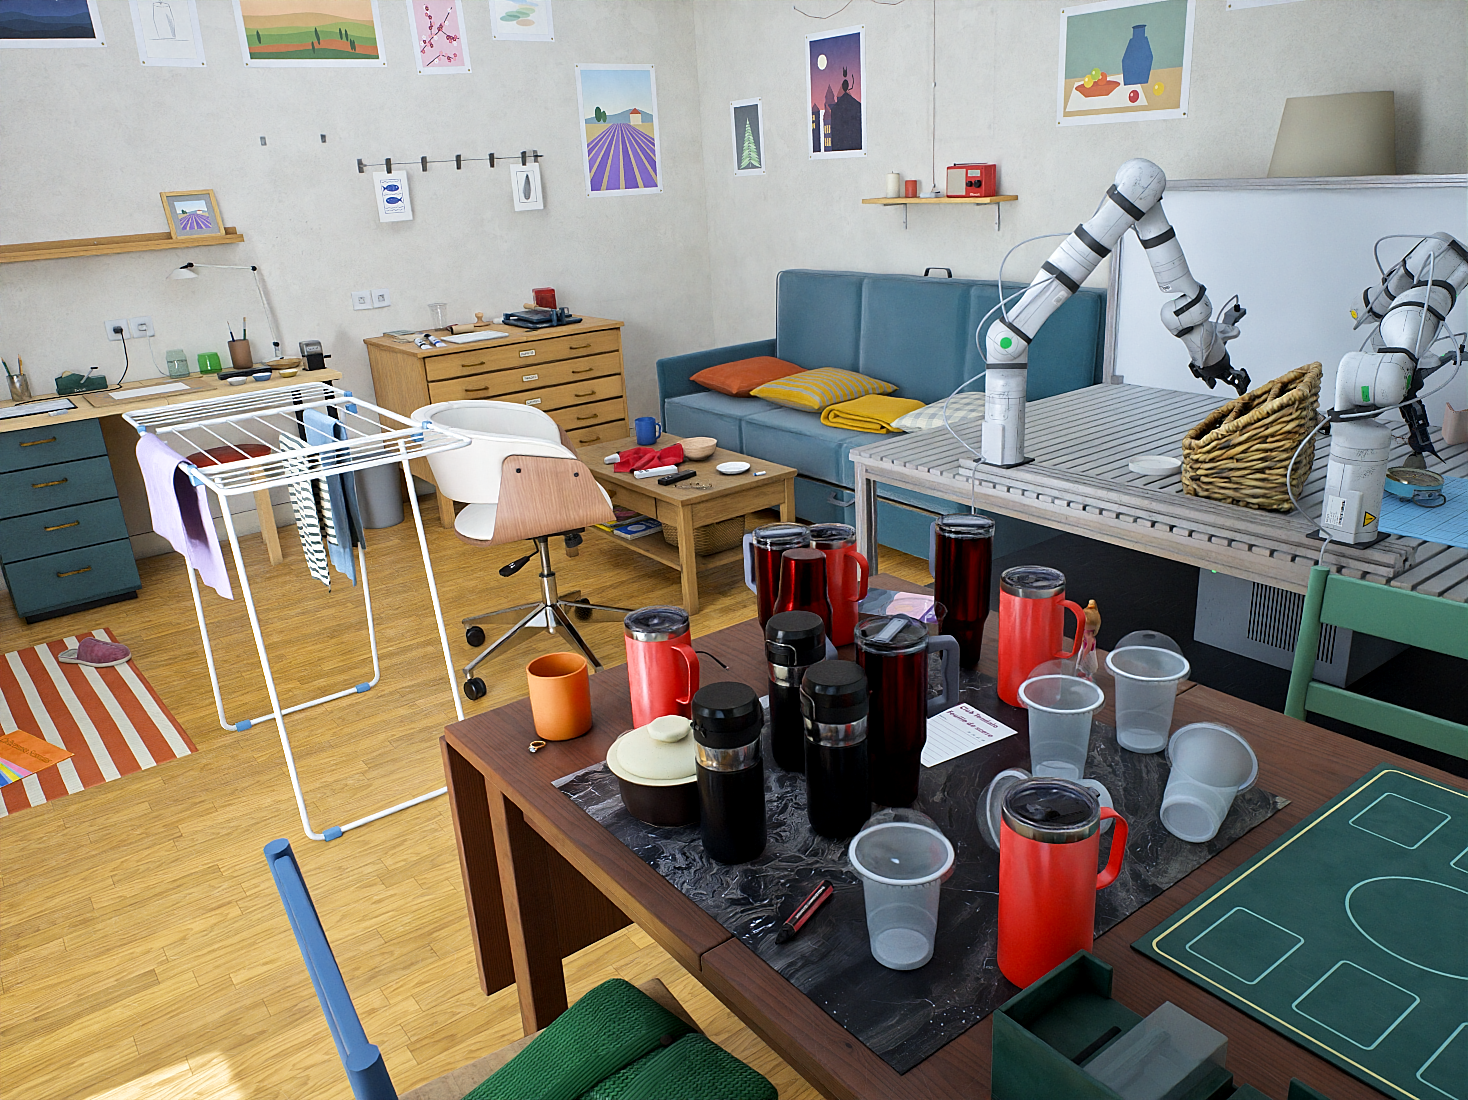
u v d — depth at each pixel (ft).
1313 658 5.494
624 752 4.204
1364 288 9.597
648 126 18.657
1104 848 3.920
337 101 15.661
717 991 3.844
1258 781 4.271
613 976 6.990
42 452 12.900
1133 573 10.812
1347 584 5.302
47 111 13.697
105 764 9.945
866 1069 3.046
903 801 4.225
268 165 15.327
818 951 3.501
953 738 4.697
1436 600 5.024
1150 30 12.383
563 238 18.225
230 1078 6.373
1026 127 13.997
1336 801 4.099
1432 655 8.809
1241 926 3.489
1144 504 7.580
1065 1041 2.851
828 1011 3.254
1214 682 8.591
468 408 11.173
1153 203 7.660
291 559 15.120
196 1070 6.446
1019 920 3.214
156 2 14.097
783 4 16.913
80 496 13.243
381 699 10.897
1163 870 3.785
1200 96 12.123
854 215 16.819
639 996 4.446
